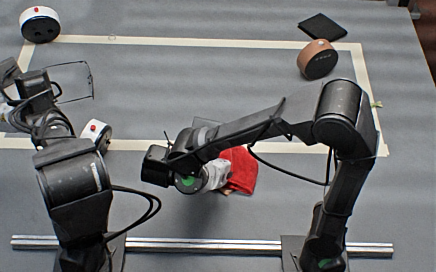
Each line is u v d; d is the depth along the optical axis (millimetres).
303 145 1325
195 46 1546
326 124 759
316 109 779
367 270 1116
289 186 1245
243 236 1157
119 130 1336
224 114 1382
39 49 1516
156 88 1433
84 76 1453
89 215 736
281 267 1114
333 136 772
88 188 707
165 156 961
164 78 1458
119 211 1187
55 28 1494
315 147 1322
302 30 1606
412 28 1632
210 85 1447
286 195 1229
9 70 1023
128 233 1153
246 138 857
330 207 912
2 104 1080
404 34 1613
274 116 799
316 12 1667
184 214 1188
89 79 1446
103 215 751
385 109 1412
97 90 1421
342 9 1681
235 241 1126
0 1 1649
